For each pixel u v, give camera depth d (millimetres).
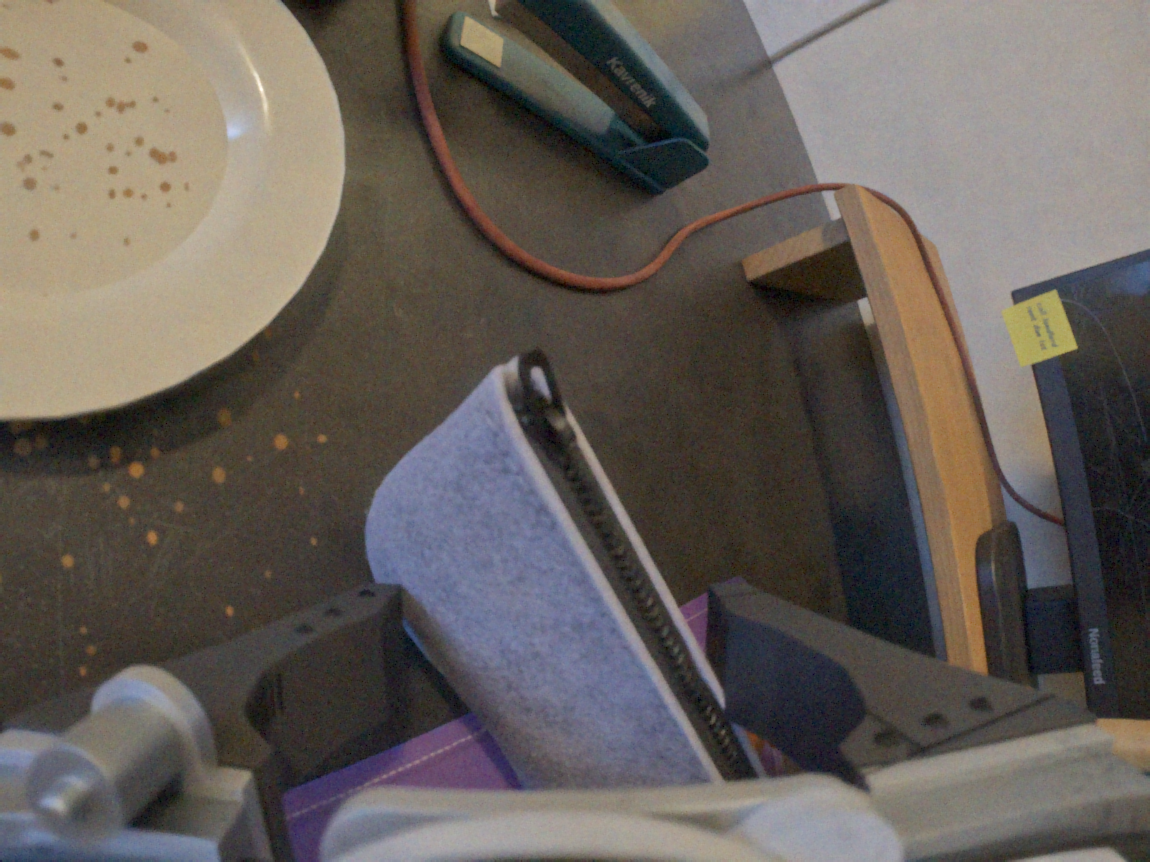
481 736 180
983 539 334
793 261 358
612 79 253
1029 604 378
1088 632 317
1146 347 286
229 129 158
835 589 381
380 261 195
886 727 74
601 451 251
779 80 591
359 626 117
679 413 295
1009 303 469
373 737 159
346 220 189
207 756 62
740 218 400
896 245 345
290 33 166
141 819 53
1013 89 431
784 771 298
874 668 93
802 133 584
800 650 107
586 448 116
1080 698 442
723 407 326
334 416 173
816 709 101
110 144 131
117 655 118
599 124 292
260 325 146
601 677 121
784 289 424
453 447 117
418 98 218
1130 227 386
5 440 109
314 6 193
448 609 134
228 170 156
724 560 296
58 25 125
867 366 525
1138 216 381
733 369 343
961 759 65
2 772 57
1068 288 316
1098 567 313
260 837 63
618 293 283
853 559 411
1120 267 292
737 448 327
